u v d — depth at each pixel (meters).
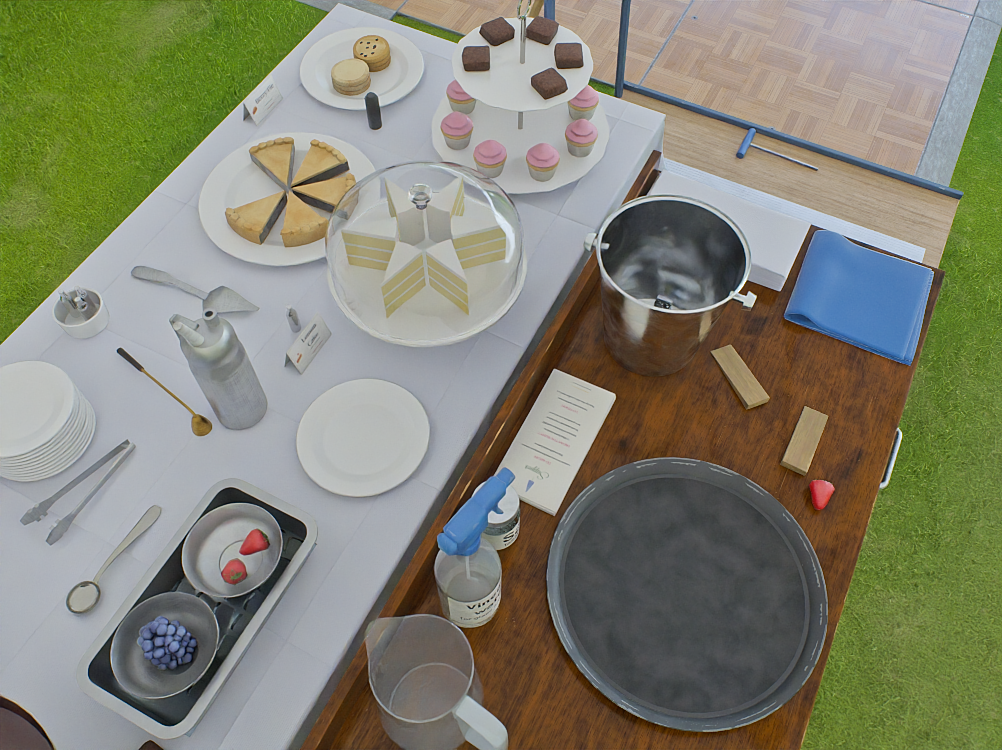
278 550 1.189
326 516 1.269
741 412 1.276
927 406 2.255
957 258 2.518
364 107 1.701
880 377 1.310
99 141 2.752
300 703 1.132
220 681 1.083
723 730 1.025
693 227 1.251
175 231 1.558
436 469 1.311
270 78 1.704
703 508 1.190
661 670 1.075
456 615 1.063
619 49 2.443
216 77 2.915
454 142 1.607
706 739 1.038
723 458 1.236
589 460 1.233
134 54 2.974
